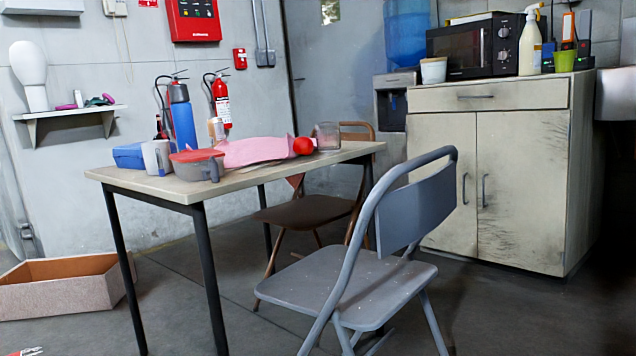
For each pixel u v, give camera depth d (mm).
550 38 2133
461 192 2037
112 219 1511
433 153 899
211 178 1050
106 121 2518
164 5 2760
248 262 2453
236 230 3049
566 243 1775
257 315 1863
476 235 2034
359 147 1388
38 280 2347
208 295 1076
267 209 1826
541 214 1795
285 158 1250
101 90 2552
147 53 2717
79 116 2485
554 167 1715
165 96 2827
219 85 2959
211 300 1077
